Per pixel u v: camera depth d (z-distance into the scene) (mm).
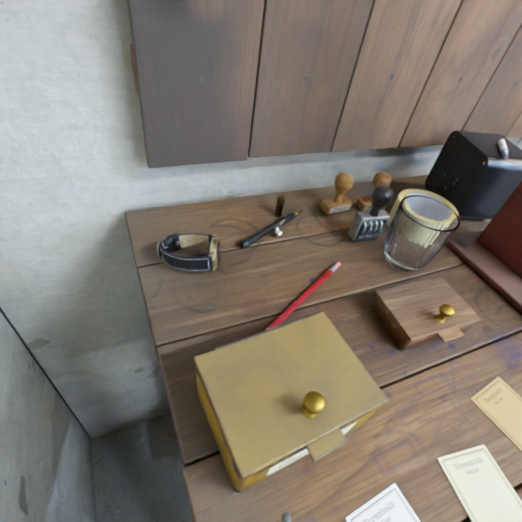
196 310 402
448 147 612
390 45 466
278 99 459
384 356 390
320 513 275
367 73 482
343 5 406
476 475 311
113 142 452
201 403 323
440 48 503
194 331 382
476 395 369
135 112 437
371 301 449
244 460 239
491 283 497
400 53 480
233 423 256
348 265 493
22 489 518
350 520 274
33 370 670
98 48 376
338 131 535
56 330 657
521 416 358
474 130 659
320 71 453
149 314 390
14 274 534
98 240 551
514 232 501
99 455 1014
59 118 409
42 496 589
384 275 488
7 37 343
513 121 685
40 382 696
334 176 653
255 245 500
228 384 278
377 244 536
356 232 512
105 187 492
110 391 891
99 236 546
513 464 323
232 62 403
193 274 442
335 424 265
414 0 435
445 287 443
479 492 301
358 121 536
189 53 379
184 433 305
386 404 349
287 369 294
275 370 292
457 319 406
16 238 494
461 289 488
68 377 778
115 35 374
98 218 523
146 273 433
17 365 596
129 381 892
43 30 349
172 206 537
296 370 294
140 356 830
